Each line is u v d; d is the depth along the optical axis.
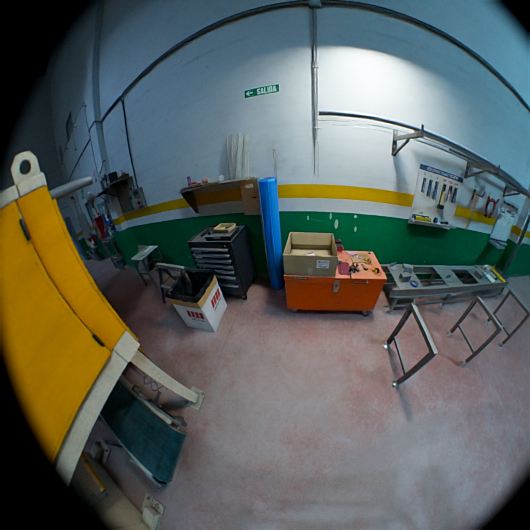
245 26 0.689
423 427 0.629
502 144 0.679
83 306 0.165
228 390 1.070
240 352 1.400
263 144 1.421
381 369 1.165
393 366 1.160
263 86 1.088
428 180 1.312
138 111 1.084
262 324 1.698
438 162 1.184
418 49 0.582
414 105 0.951
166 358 1.200
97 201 1.929
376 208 1.626
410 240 1.751
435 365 1.026
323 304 1.630
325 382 1.151
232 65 0.949
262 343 1.499
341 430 0.801
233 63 0.937
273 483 0.497
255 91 1.117
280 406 0.993
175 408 0.822
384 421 0.784
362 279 1.391
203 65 0.912
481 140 0.825
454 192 1.280
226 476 0.491
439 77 0.674
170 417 0.596
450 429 0.501
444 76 0.641
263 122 1.297
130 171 1.580
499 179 0.891
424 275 2.000
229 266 1.643
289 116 1.249
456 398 0.679
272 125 1.310
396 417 0.780
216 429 0.776
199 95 1.110
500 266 1.522
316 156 1.438
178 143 1.407
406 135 0.966
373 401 0.944
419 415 0.722
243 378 1.181
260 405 0.992
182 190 1.524
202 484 0.392
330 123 1.244
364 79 0.942
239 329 1.631
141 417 0.491
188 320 1.509
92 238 2.565
